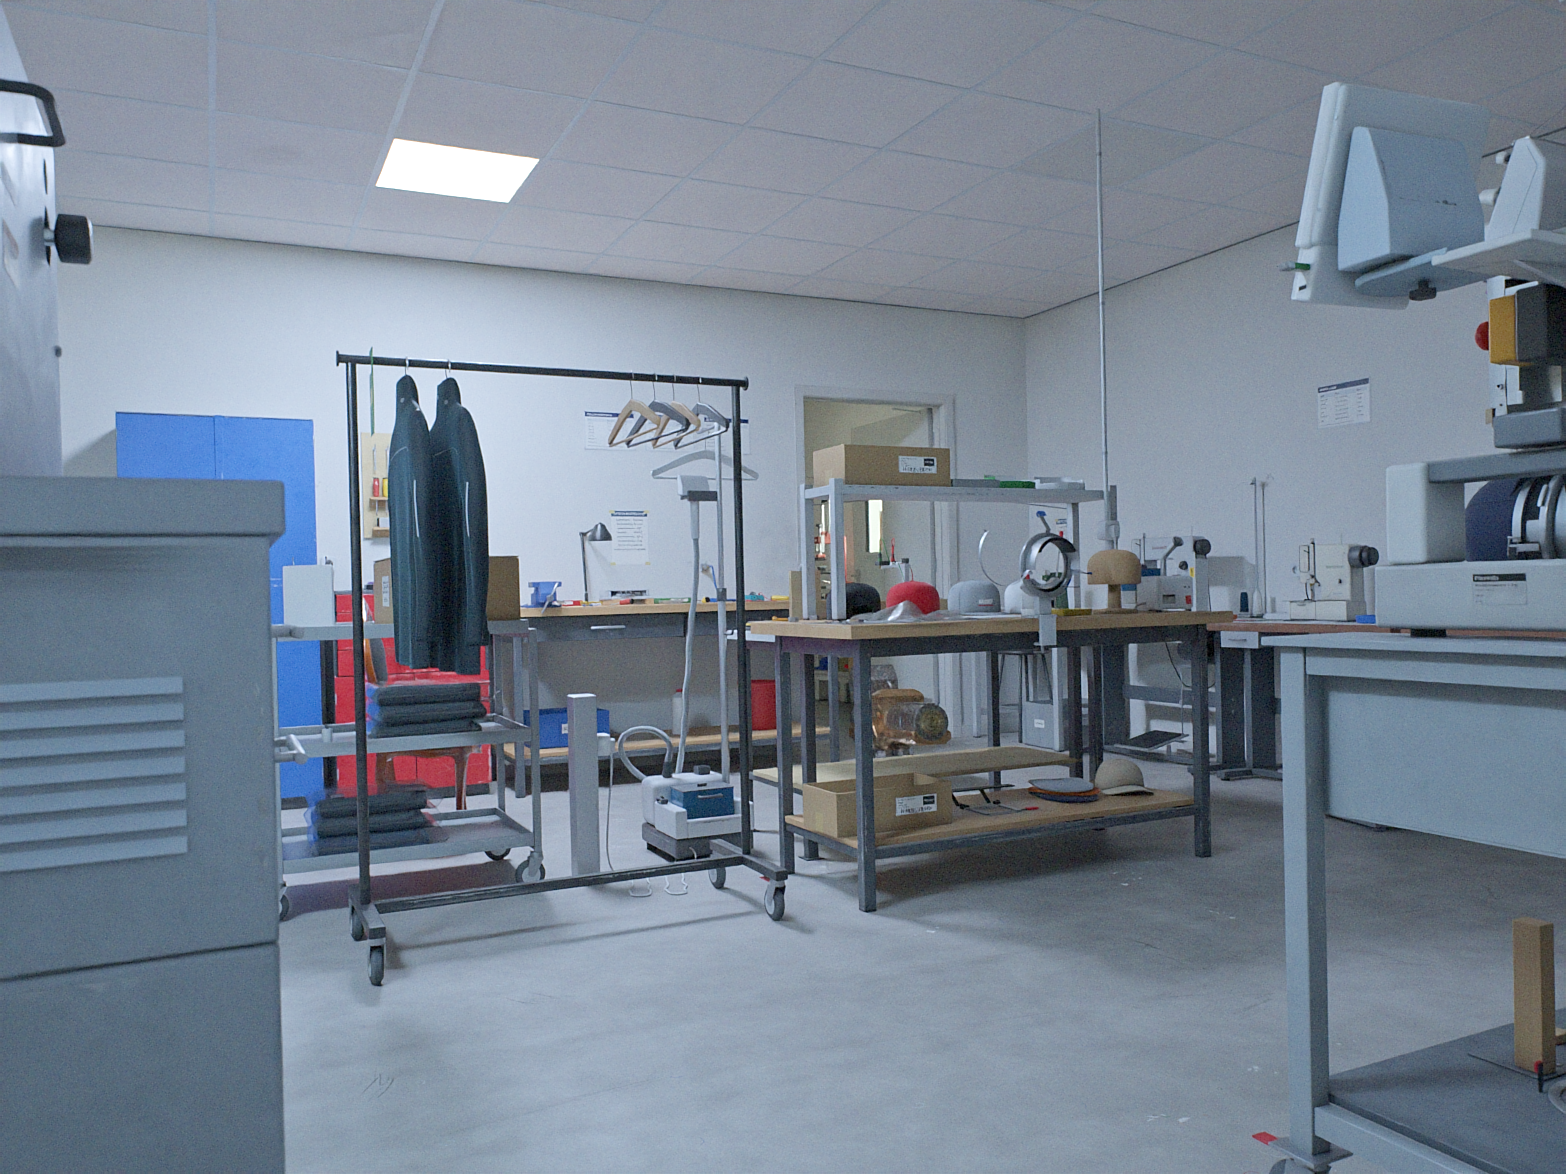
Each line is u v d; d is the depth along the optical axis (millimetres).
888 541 7998
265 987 728
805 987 2823
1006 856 4141
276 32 3603
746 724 3567
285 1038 2571
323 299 5831
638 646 6549
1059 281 6780
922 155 4750
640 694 6554
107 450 5422
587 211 5349
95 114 4174
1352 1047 2386
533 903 3654
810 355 7024
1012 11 3580
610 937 3272
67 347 5353
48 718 676
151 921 701
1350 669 1603
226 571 719
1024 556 3620
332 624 3734
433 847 3664
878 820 3626
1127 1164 1927
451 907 3629
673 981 2889
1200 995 2706
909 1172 1917
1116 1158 1948
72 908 683
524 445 6270
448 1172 1953
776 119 4358
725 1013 2661
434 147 4555
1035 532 7678
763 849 4344
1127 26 3689
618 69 3913
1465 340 5026
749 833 3572
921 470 4020
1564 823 1386
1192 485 6442
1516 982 1750
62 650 681
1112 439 7002
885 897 3629
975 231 5788
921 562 7638
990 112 4339
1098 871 3894
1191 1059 2345
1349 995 2684
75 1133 684
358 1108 2207
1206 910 3403
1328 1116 1654
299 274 5783
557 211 5335
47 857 676
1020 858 4106
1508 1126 1571
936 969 2933
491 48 3742
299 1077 2358
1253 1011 2598
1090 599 7213
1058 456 7451
